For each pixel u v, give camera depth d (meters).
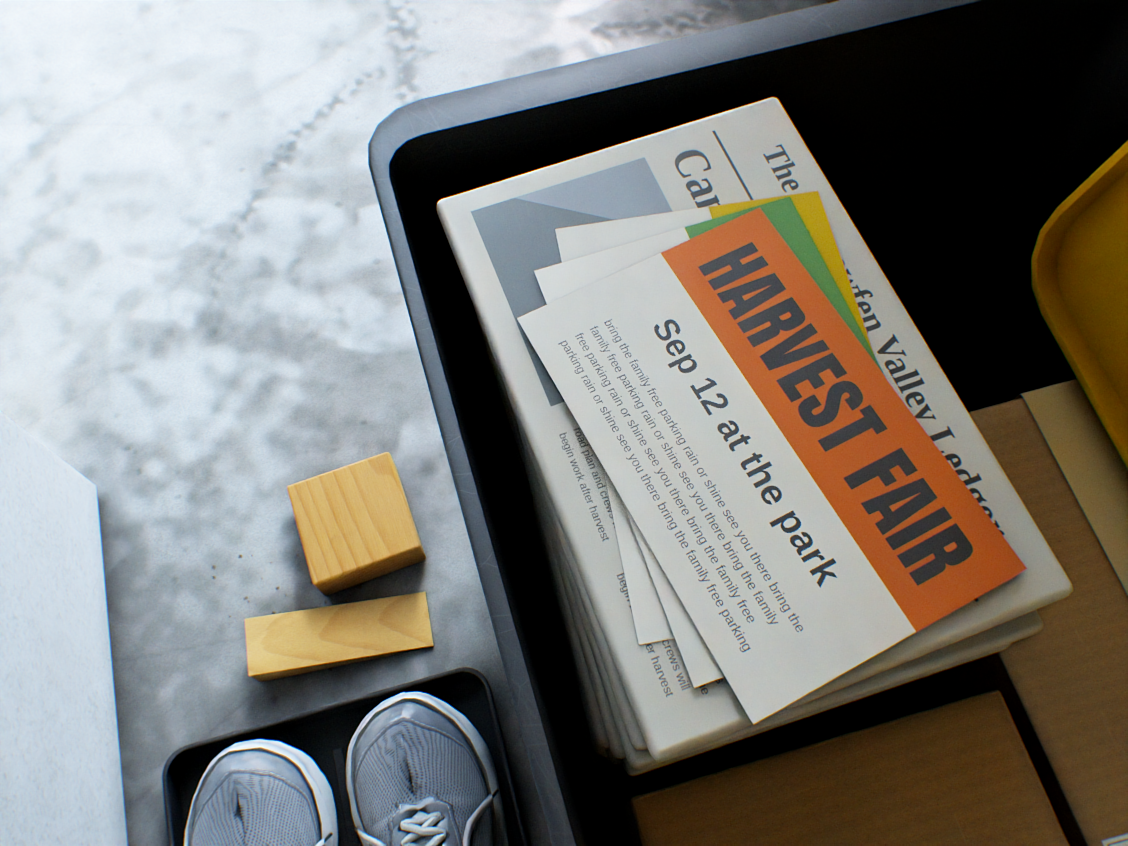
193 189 0.976
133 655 0.785
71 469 0.788
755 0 1.074
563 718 0.585
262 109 1.017
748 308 0.478
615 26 1.060
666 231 0.501
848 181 0.675
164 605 0.802
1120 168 0.514
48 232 0.956
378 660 0.782
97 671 0.740
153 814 0.736
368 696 0.743
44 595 0.686
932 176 0.699
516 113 0.532
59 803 0.632
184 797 0.736
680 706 0.404
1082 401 0.551
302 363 0.893
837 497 0.437
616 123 0.561
